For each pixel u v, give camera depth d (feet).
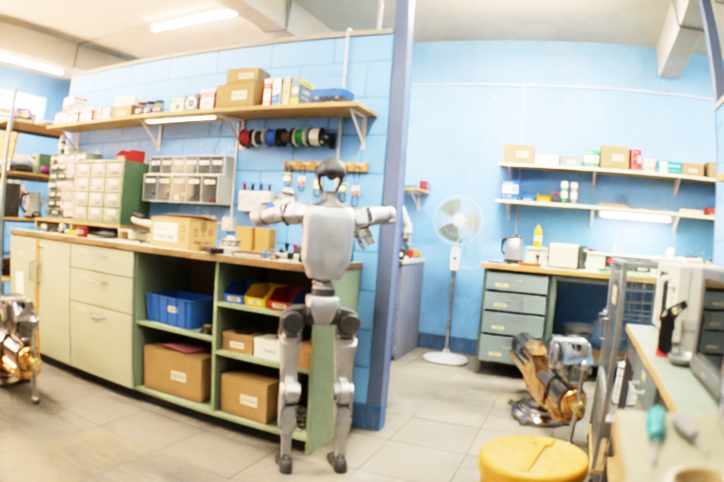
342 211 6.917
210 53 10.207
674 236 13.084
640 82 13.369
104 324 9.180
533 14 12.651
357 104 8.074
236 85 9.047
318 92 8.550
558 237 14.391
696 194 12.802
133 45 17.056
